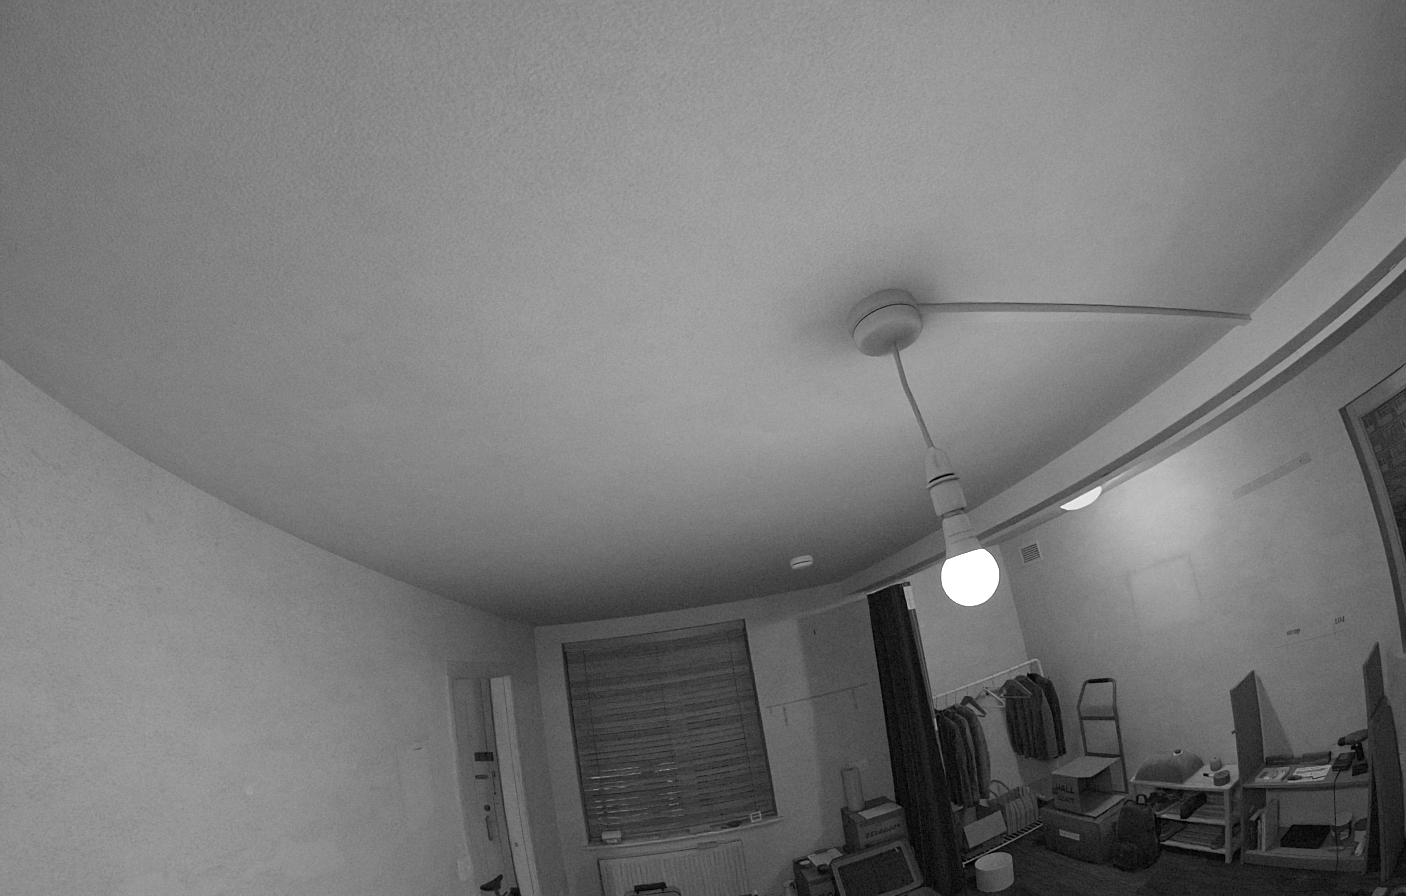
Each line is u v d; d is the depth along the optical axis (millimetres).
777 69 305
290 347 465
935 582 3717
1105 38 253
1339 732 817
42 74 100
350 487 827
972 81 312
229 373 470
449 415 667
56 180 173
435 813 1384
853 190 419
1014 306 610
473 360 565
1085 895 1579
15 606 258
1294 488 1307
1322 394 1124
